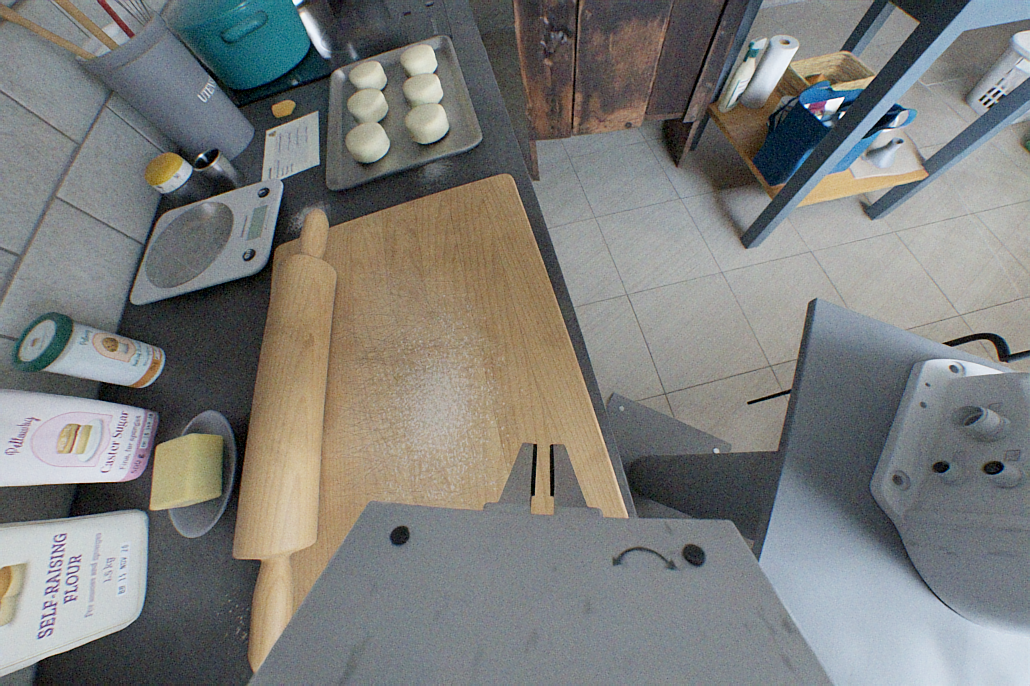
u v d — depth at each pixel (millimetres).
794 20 1838
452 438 258
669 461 760
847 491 233
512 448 250
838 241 1262
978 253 1164
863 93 732
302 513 218
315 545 241
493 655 61
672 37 972
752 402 624
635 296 1287
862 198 1321
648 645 62
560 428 251
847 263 1223
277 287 267
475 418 262
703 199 1417
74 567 219
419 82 423
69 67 363
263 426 222
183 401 324
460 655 61
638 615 67
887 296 1154
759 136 1196
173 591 256
